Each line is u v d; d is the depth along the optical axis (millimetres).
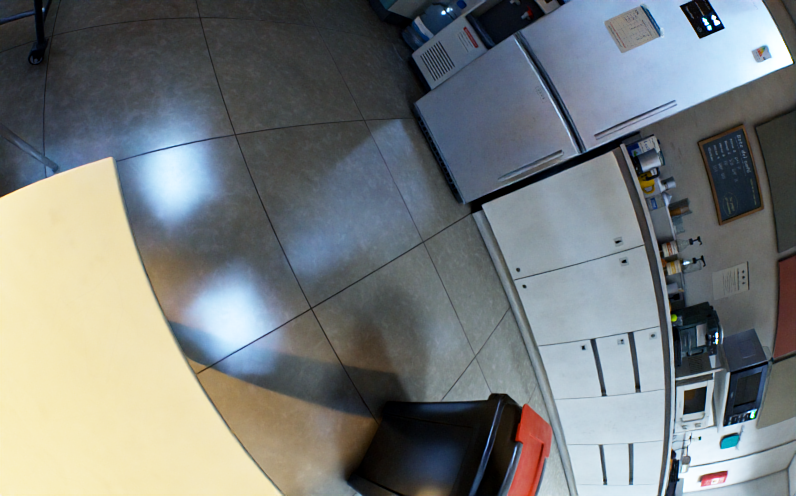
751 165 858
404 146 1407
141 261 59
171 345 59
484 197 1811
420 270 1232
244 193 822
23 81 338
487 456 548
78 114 493
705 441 1270
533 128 1152
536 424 614
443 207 1473
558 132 1089
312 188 992
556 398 1584
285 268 850
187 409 56
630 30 731
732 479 966
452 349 1227
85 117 509
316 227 962
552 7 1078
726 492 936
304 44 1156
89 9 488
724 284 1142
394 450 756
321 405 787
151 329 57
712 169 1060
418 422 787
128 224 59
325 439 755
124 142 593
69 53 455
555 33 929
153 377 53
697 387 990
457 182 1482
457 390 1177
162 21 706
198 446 54
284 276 841
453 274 1374
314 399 780
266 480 61
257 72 953
